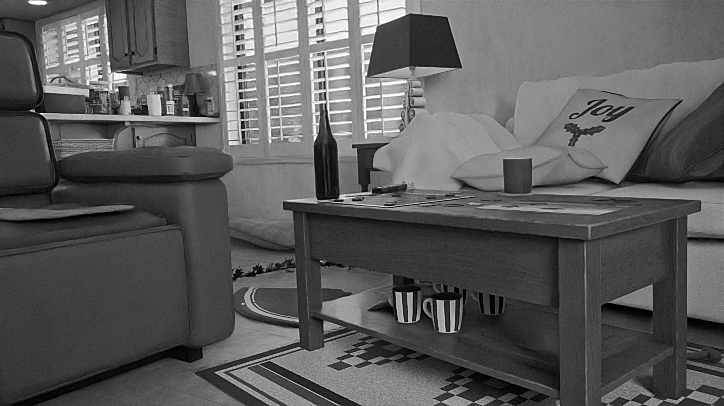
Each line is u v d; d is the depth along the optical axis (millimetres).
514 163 1582
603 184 2150
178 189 1628
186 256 1585
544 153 1954
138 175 1707
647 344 1350
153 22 4620
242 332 1998
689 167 1669
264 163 4439
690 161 1678
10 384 1220
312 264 1756
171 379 1603
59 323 1296
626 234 1183
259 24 4318
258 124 4421
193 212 1630
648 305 1801
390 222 1462
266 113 4360
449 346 1391
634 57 2903
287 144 4271
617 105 2290
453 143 2402
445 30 3033
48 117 3625
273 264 3187
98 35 5904
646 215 1149
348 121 3887
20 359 1232
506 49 3281
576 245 1057
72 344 1319
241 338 1933
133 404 1450
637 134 2128
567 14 3071
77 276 1330
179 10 4783
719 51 2692
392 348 1764
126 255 1429
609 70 2976
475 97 3416
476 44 3382
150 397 1488
